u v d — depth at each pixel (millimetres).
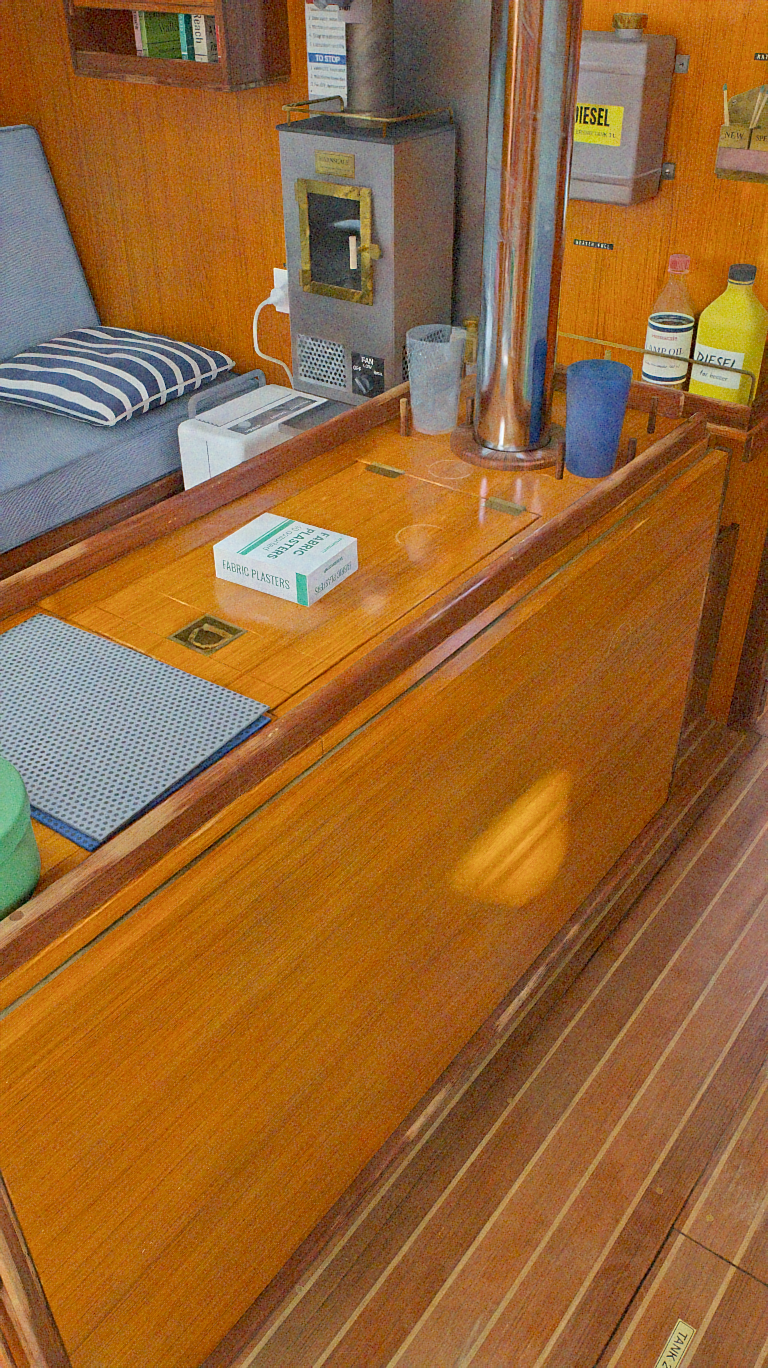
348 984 1034
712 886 1755
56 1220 785
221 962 844
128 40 2138
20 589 1035
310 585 1041
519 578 1081
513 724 1135
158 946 771
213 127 2149
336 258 2032
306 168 1819
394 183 1737
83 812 809
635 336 1836
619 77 1557
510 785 1185
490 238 1193
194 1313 1011
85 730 888
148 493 2203
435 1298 1245
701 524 1396
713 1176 1360
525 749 1184
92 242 2500
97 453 2075
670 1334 1212
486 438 1316
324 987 996
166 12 1907
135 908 770
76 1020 726
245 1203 1017
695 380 1719
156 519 1146
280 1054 972
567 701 1235
